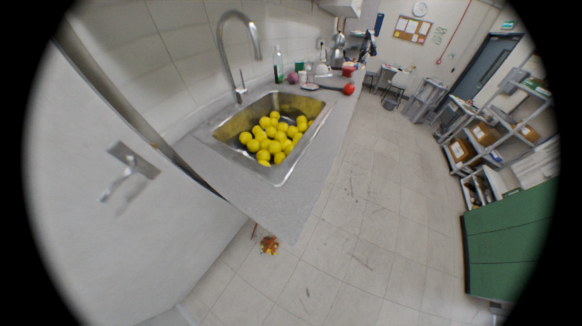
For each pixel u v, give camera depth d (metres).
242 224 0.981
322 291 0.678
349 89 0.556
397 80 1.939
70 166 0.094
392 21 1.650
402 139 1.652
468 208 0.856
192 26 0.268
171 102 0.341
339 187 1.214
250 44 0.500
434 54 1.607
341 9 0.769
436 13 1.077
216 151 0.359
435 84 1.325
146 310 0.298
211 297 0.629
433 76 1.908
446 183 1.119
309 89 0.627
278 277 0.754
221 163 0.330
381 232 0.906
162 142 0.370
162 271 0.377
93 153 0.131
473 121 1.168
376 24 1.863
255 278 0.746
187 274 0.550
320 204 1.115
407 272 0.665
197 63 0.355
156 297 0.356
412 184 1.167
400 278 0.649
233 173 0.308
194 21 0.263
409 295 0.552
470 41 0.991
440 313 0.391
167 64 0.273
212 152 0.358
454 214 0.869
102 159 0.151
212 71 0.422
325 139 0.377
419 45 1.680
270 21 0.508
